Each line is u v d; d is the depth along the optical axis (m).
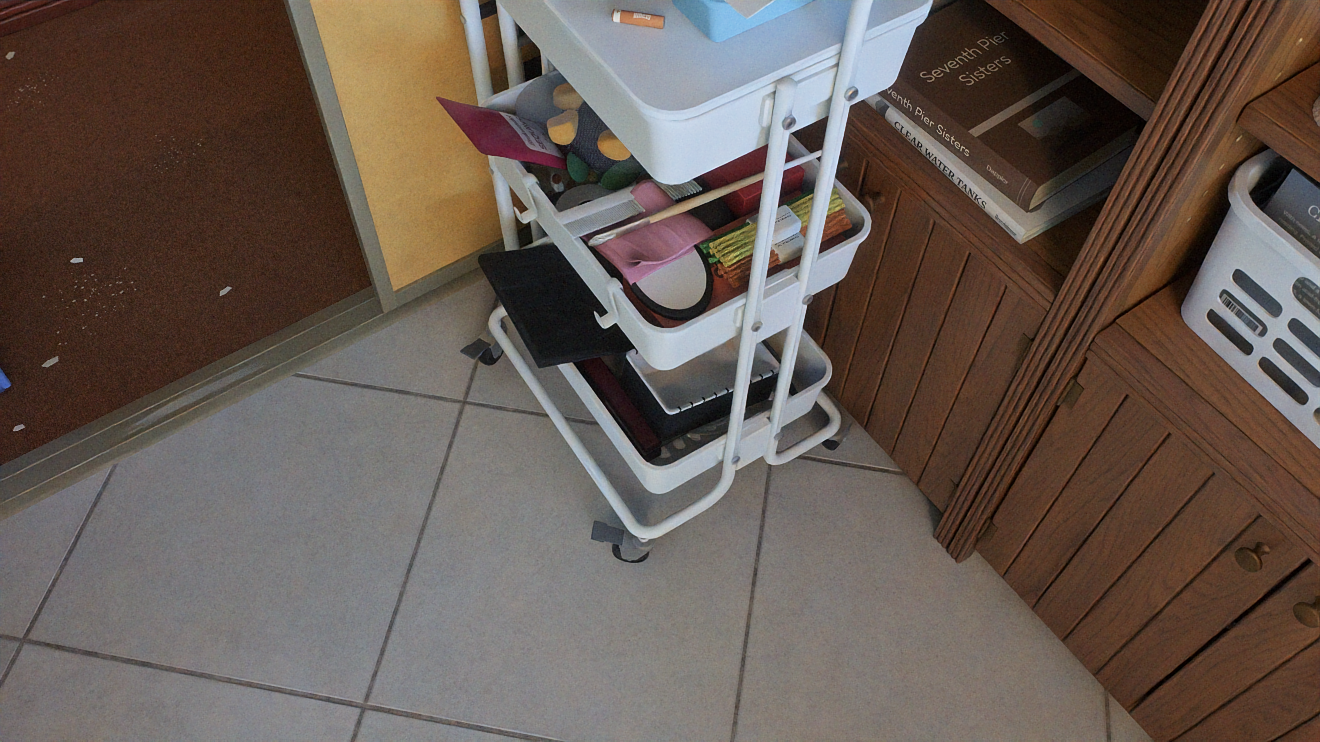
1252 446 0.967
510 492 1.523
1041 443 1.199
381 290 1.635
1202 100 0.819
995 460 1.286
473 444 1.566
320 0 1.240
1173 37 0.946
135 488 1.520
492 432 1.577
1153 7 0.968
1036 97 1.135
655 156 0.903
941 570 1.464
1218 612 1.087
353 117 1.385
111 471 1.535
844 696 1.367
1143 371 1.012
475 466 1.546
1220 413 0.988
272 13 2.096
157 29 2.066
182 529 1.486
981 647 1.405
